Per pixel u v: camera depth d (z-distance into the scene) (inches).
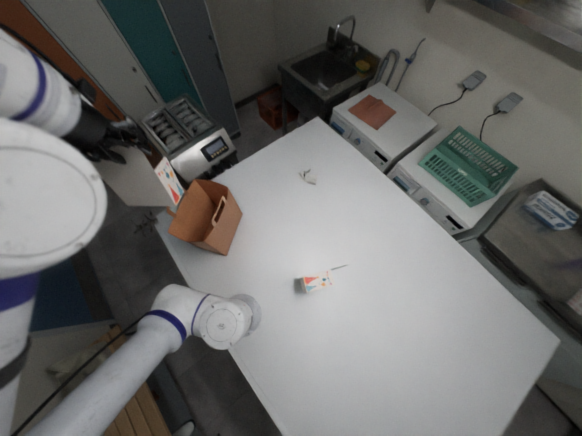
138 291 66.97
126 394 15.78
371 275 36.30
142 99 53.66
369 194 42.19
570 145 34.98
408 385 30.22
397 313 34.00
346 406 29.33
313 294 35.18
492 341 32.27
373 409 29.16
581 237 37.69
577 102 31.52
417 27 42.83
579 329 32.73
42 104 7.63
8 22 31.38
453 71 42.61
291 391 30.05
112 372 15.79
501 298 34.72
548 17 25.21
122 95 49.96
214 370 58.96
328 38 60.15
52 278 53.36
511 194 44.52
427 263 37.04
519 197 40.89
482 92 40.81
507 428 53.36
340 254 37.68
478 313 33.86
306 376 30.77
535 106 35.75
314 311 34.20
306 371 31.02
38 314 44.72
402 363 31.31
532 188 41.73
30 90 7.11
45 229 4.51
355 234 39.06
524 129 38.88
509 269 37.31
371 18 48.96
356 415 28.91
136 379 16.82
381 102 51.77
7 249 3.92
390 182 43.29
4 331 4.74
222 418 54.71
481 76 38.52
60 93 8.14
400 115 50.66
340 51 59.38
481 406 29.09
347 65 57.43
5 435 5.34
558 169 38.15
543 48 31.09
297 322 33.58
